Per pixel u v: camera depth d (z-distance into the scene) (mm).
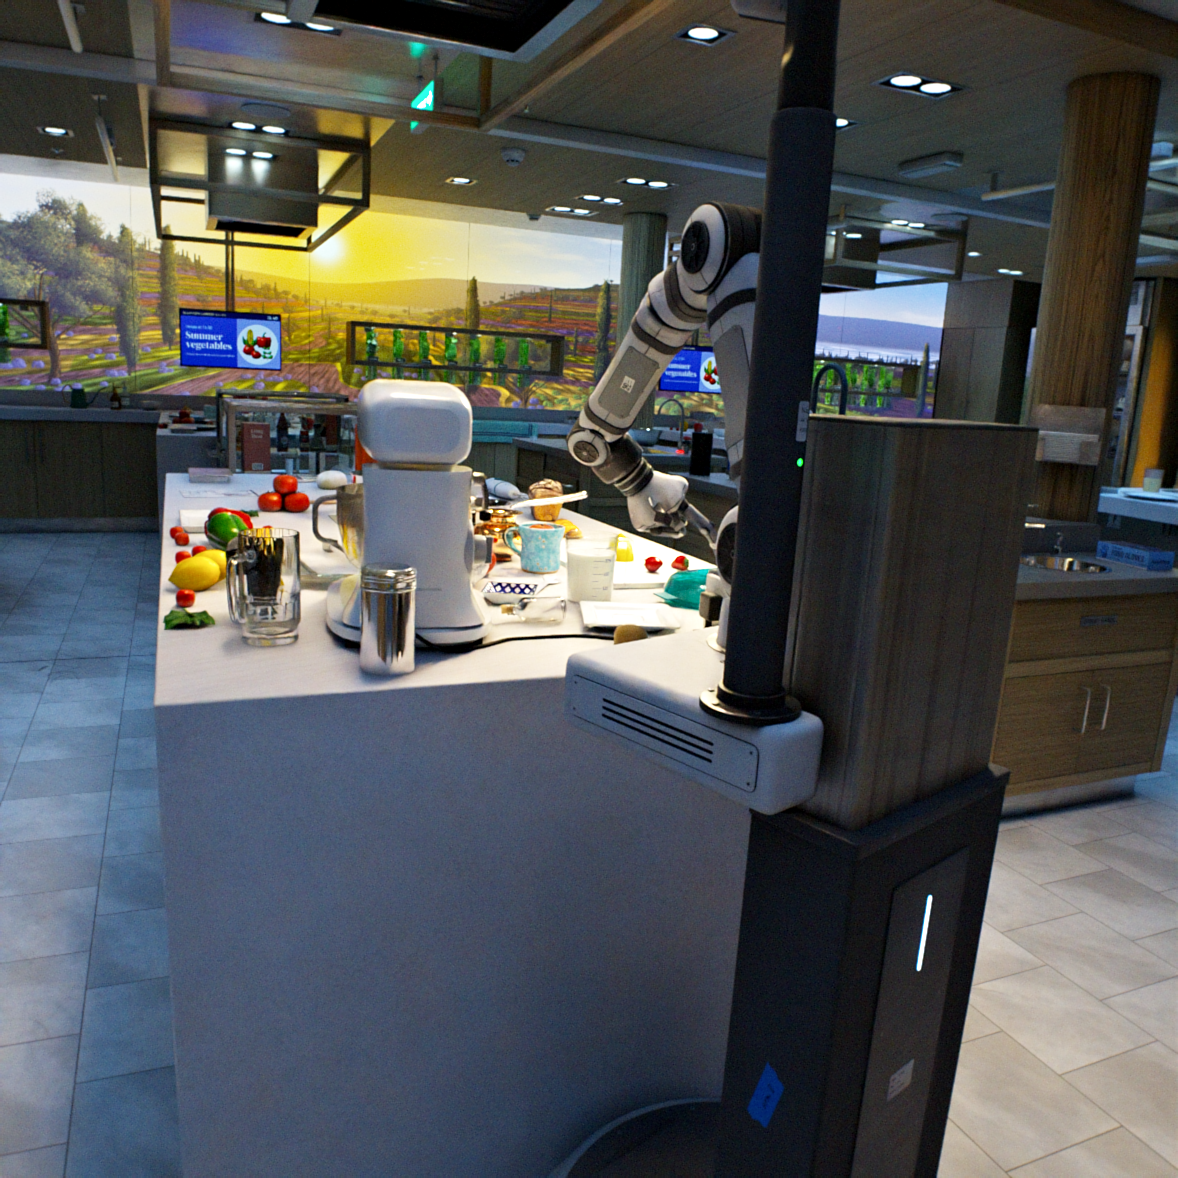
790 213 740
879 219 6298
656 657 993
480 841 1268
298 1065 1236
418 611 1313
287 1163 1261
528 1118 1401
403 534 1283
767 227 755
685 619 1605
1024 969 2254
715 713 823
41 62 3588
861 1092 938
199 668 1203
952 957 1018
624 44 3324
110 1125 1629
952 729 942
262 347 7476
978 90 3558
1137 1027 2050
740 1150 971
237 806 1131
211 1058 1186
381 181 5987
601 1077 1438
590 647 1403
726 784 842
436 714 1205
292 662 1250
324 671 1221
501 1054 1357
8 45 3534
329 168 5665
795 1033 901
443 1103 1337
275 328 7483
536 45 2375
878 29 3033
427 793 1223
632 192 5924
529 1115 1401
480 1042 1339
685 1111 1400
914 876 913
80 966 2061
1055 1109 1795
